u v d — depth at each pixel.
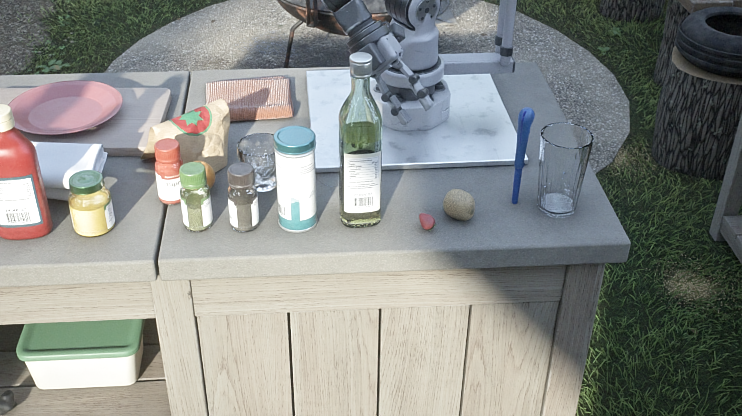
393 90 1.600
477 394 1.575
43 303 1.385
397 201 1.445
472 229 1.385
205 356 1.476
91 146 1.437
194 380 1.493
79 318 1.407
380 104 1.598
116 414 1.548
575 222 1.403
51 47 3.915
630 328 2.484
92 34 4.030
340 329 1.466
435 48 1.567
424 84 1.570
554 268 1.424
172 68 3.752
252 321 1.442
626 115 3.466
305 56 3.860
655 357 2.393
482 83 1.758
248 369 1.500
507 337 1.504
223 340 1.460
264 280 1.393
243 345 1.469
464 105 1.683
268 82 1.751
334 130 1.602
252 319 1.439
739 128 2.630
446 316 1.468
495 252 1.353
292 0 3.212
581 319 1.483
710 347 2.426
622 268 2.686
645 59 3.883
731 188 2.704
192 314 1.414
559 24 4.179
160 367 1.641
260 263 1.330
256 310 1.426
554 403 1.591
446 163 1.520
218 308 1.417
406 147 1.557
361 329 1.469
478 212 1.422
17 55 3.846
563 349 1.519
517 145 1.383
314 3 3.122
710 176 3.102
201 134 1.477
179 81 1.780
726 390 2.283
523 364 1.542
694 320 2.514
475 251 1.349
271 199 1.445
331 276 1.399
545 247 1.355
